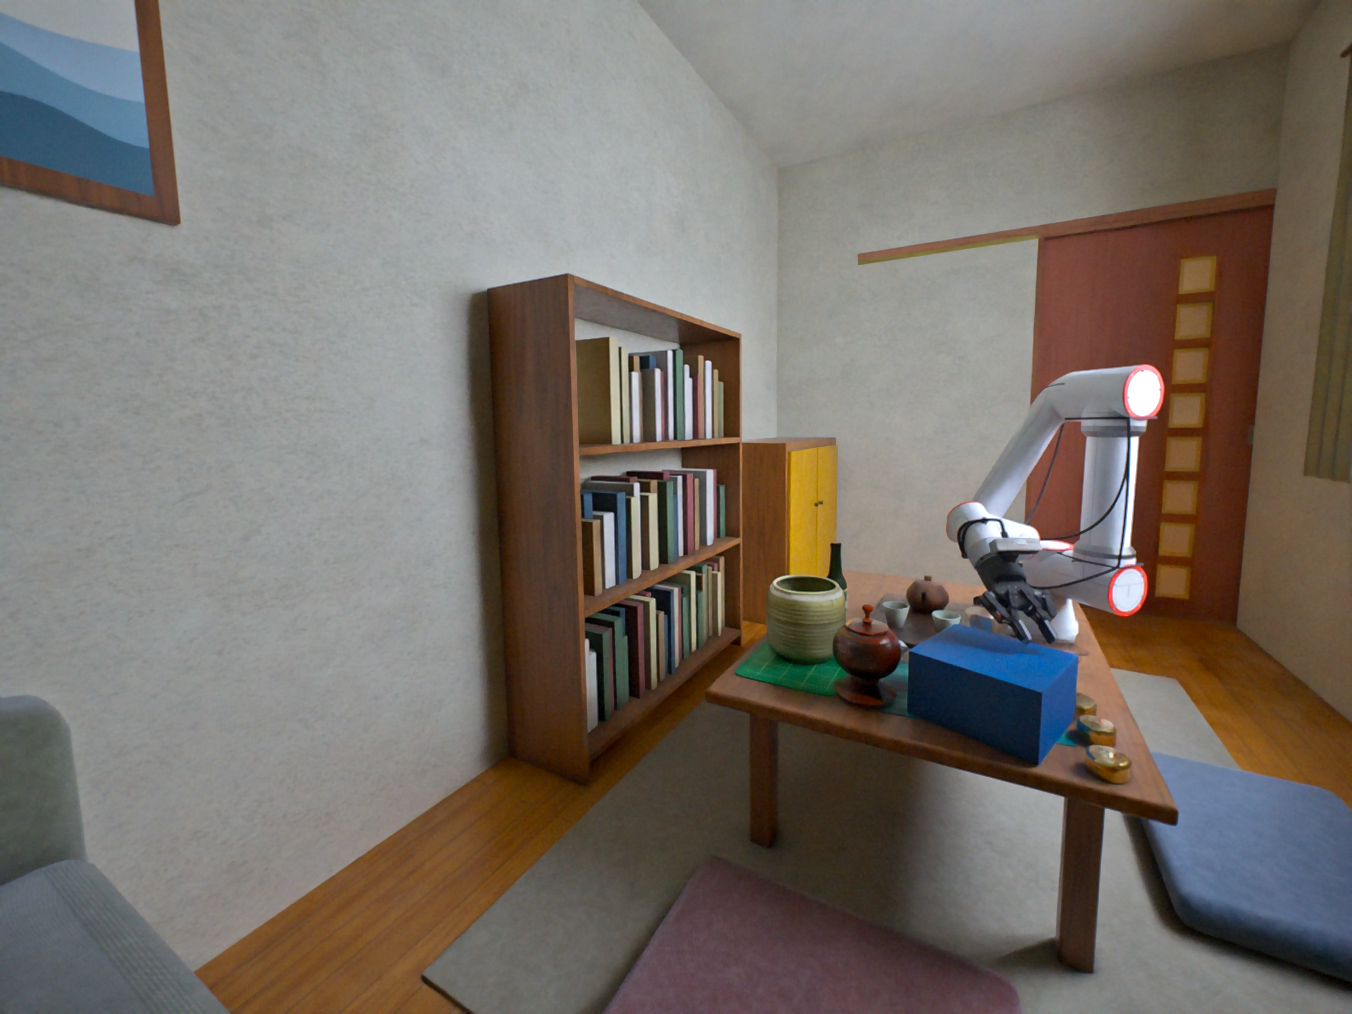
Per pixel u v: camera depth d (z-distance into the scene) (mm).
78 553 779
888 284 2927
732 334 2040
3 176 692
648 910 1009
